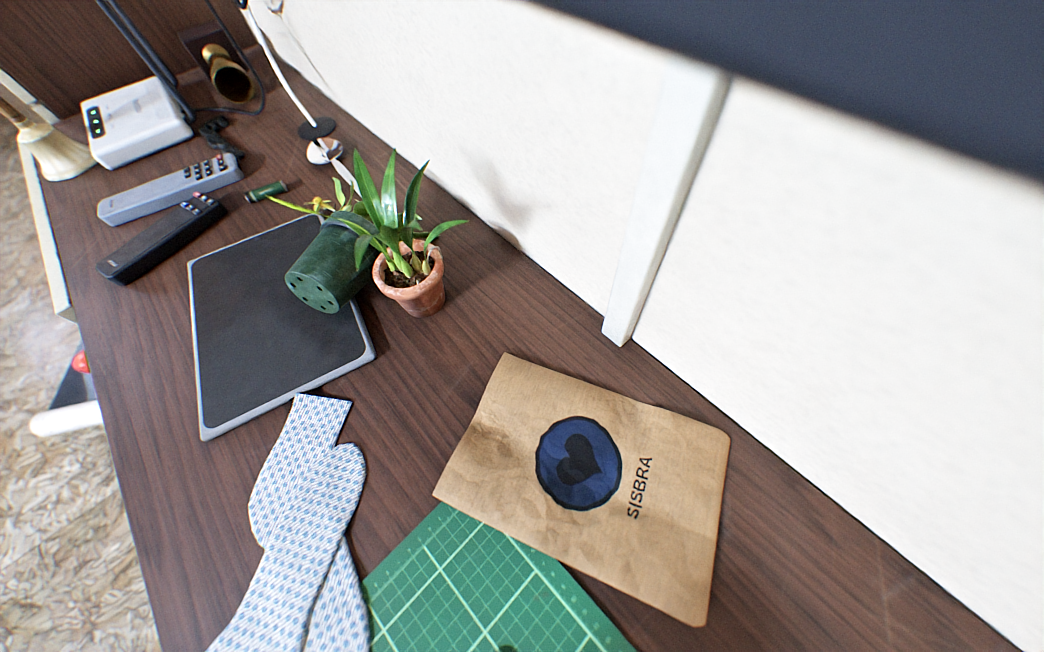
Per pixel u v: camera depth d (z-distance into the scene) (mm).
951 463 190
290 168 536
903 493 225
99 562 792
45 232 501
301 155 550
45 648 720
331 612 257
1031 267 126
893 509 239
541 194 325
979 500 191
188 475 318
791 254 187
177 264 450
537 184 320
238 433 334
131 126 567
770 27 62
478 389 340
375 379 353
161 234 451
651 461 289
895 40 53
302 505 294
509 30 237
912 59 53
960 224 133
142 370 375
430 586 263
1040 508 171
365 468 310
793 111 150
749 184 181
